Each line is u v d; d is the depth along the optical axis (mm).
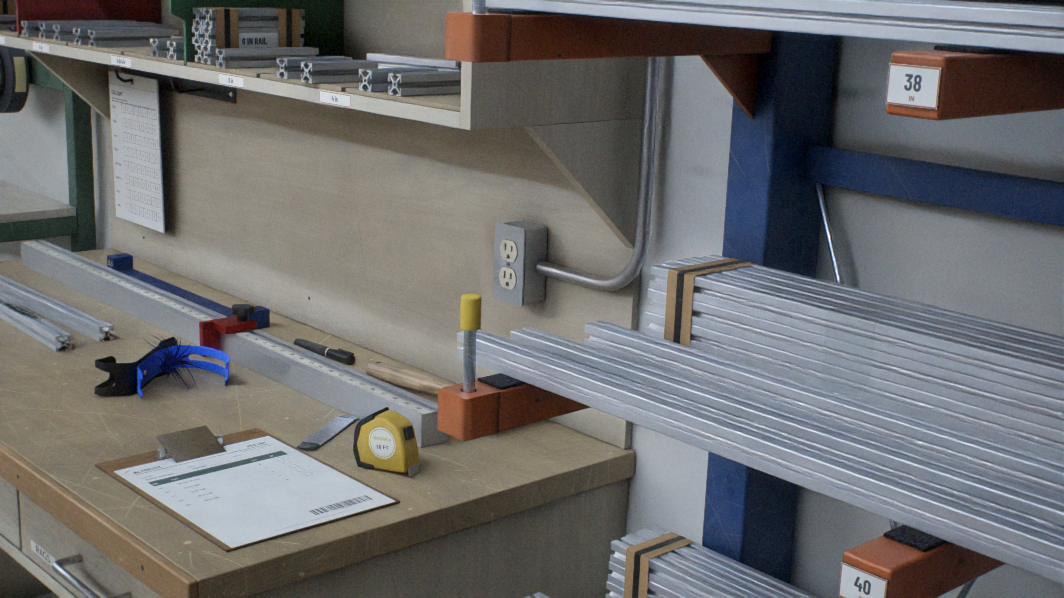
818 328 1303
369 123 2158
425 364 2133
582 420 1883
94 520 1561
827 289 1375
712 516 1595
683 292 1423
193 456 1737
